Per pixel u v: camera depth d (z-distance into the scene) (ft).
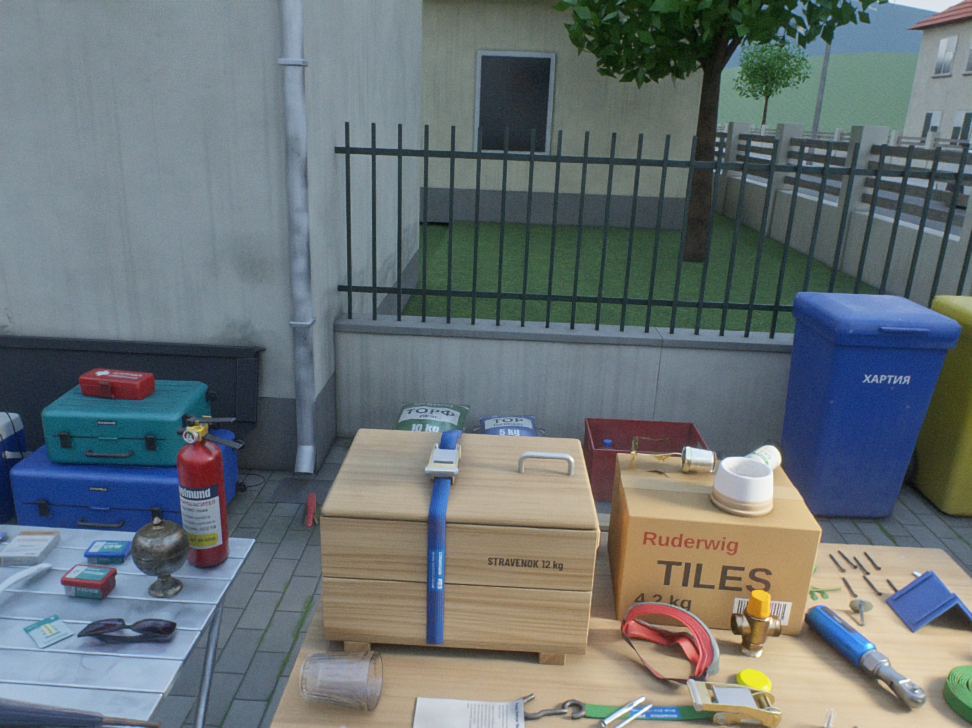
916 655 3.986
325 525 3.620
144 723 3.528
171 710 6.731
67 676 3.886
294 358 10.446
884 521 10.471
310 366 10.456
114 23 9.391
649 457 4.657
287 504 10.320
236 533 9.571
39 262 10.402
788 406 11.017
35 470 8.960
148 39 9.436
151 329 10.645
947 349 9.492
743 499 3.969
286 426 11.032
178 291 10.454
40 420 10.792
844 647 3.899
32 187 10.078
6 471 9.518
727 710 3.437
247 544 5.131
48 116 9.779
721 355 11.793
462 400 12.201
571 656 3.890
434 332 11.819
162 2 9.294
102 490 8.942
